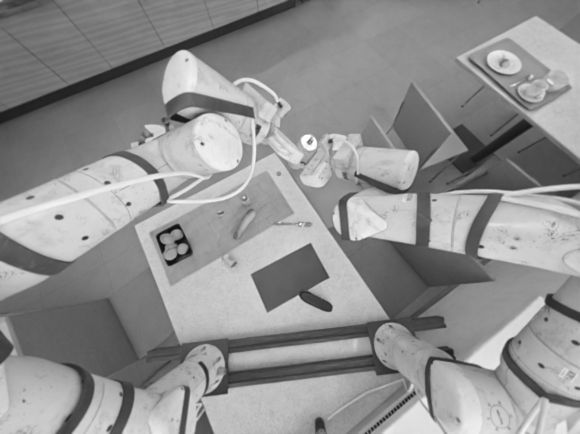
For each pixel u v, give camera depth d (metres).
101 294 1.571
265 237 0.952
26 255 0.234
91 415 0.274
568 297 0.309
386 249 1.210
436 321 0.804
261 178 1.046
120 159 0.325
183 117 0.387
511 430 0.364
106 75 2.209
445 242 0.339
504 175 1.034
